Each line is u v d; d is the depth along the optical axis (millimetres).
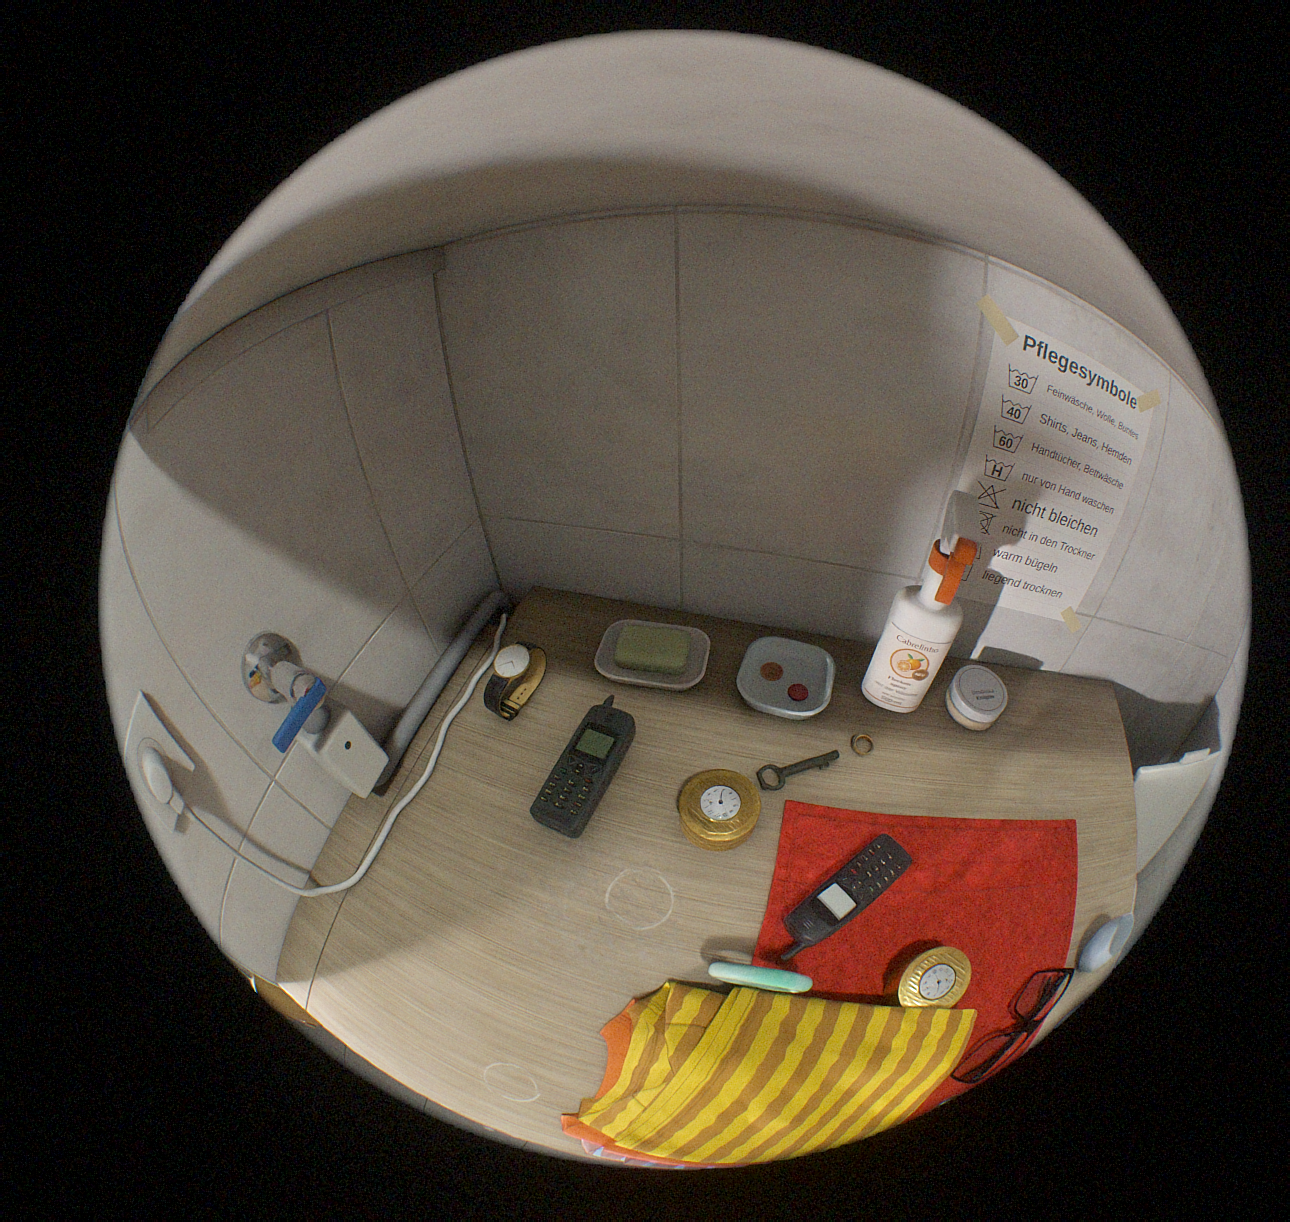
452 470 497
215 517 214
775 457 426
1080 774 367
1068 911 248
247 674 256
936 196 105
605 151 96
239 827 229
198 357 135
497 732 454
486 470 521
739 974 230
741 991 251
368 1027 191
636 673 505
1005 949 246
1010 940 251
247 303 129
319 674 347
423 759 425
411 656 480
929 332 307
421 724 456
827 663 497
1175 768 309
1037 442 327
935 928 283
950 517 326
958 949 262
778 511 463
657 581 565
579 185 159
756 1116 145
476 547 574
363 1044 167
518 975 274
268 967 181
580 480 499
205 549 209
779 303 331
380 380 353
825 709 470
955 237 206
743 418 409
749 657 506
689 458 451
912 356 326
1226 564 249
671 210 294
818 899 302
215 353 152
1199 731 399
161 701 161
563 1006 257
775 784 411
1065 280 167
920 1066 150
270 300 177
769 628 557
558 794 376
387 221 123
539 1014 249
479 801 395
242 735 252
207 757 207
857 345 336
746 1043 206
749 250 306
